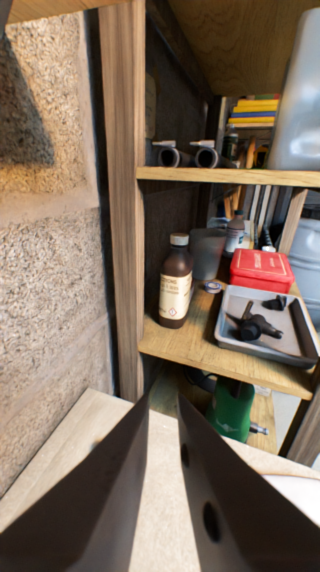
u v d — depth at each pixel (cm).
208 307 60.8
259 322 49.7
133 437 6.2
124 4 26.1
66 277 33.9
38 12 17.9
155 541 26.5
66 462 33.2
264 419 71.8
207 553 5.1
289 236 94.2
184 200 89.2
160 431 37.5
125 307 43.6
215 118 87.0
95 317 43.5
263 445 64.9
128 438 6.2
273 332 49.2
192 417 7.2
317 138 79.5
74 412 39.9
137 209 35.8
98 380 49.2
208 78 69.4
